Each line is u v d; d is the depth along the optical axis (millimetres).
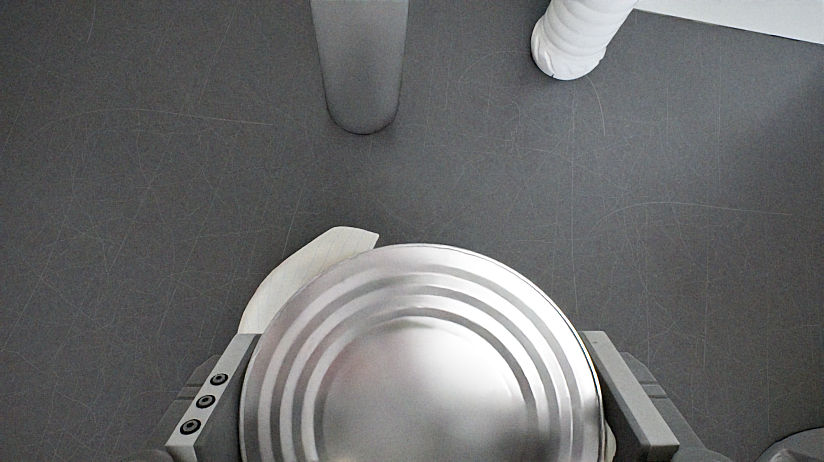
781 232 502
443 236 468
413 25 542
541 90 531
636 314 461
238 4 530
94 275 427
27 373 399
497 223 477
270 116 491
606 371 97
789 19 560
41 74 483
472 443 94
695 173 515
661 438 80
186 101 488
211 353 416
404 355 94
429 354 94
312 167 478
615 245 481
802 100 557
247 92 497
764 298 478
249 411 96
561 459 93
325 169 479
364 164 484
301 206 464
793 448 419
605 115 528
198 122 482
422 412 94
